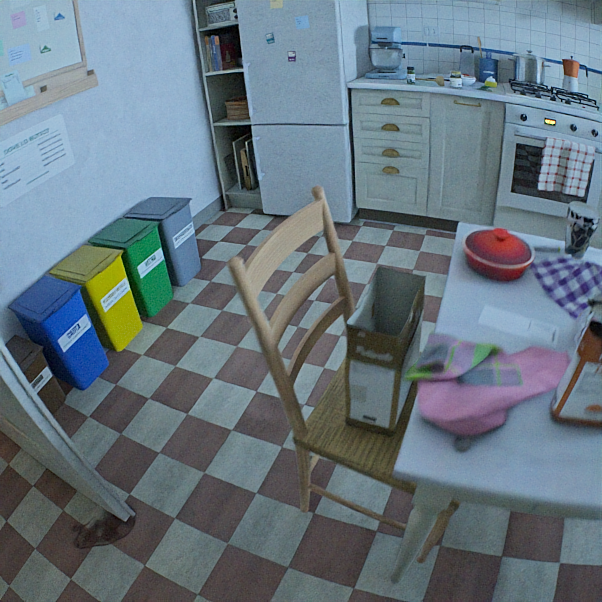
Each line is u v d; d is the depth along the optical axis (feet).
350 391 2.675
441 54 7.276
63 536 3.567
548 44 6.126
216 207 9.608
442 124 6.598
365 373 2.513
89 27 4.908
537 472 1.467
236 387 5.325
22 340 4.836
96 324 5.735
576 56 5.986
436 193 7.458
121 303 5.835
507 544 3.265
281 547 3.573
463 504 3.726
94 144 5.882
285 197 8.570
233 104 8.130
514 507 1.732
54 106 4.907
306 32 6.210
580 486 1.361
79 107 5.356
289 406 2.695
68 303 4.846
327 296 6.706
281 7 6.026
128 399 5.243
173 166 7.880
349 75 6.880
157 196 7.656
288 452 4.489
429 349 2.082
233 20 6.957
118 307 5.788
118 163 6.500
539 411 1.714
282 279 7.189
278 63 6.773
